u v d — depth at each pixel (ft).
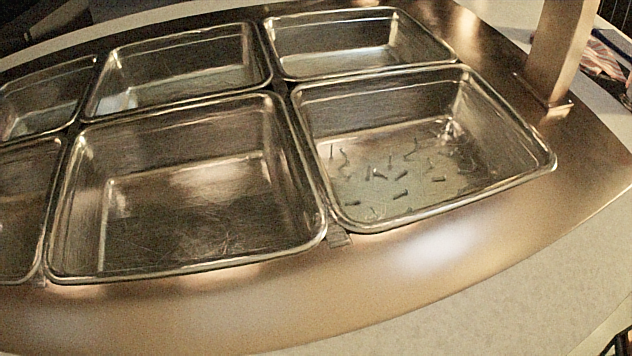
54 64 1.911
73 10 4.594
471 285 0.904
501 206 1.115
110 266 1.215
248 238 1.380
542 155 1.347
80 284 0.836
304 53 2.461
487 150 1.720
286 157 1.403
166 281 0.899
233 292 0.893
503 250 0.980
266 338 0.794
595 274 0.864
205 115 1.562
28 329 0.661
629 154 1.297
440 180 1.622
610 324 2.883
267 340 0.789
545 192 1.152
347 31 2.456
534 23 2.533
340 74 1.708
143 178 1.599
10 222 1.284
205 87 2.190
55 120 1.943
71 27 4.655
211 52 2.256
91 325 0.743
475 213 1.099
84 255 1.127
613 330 2.795
